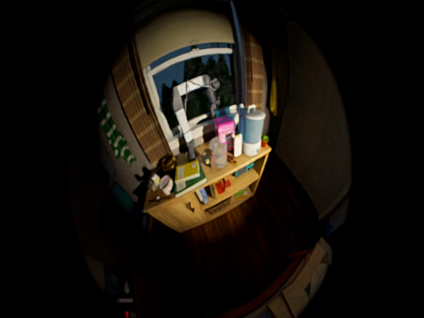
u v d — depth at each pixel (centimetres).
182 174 53.5
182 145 75.5
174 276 64.3
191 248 86.4
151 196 55.4
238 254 72.3
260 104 64.6
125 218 59.0
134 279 22.8
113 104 27.7
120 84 21.2
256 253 66.3
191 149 62.8
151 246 88.7
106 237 26.1
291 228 62.7
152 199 53.5
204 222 102.6
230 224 96.0
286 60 32.9
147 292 25.0
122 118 38.4
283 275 27.8
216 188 86.1
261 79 49.4
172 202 54.2
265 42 30.9
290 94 65.2
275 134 112.9
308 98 37.5
